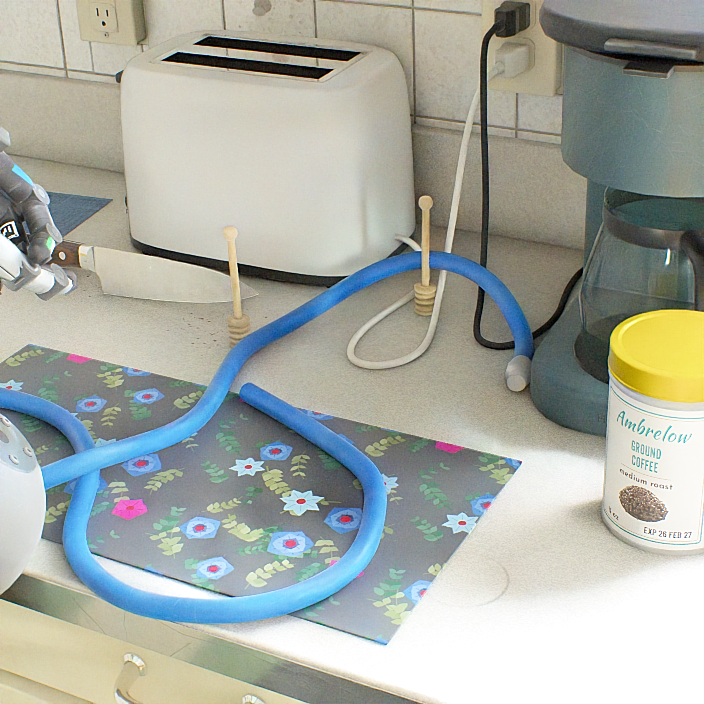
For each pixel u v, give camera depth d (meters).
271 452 1.069
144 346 1.231
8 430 0.630
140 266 1.288
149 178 1.343
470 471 1.036
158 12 1.499
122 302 1.309
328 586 0.903
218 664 0.903
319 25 1.415
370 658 0.863
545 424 1.094
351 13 1.392
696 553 0.941
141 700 1.032
